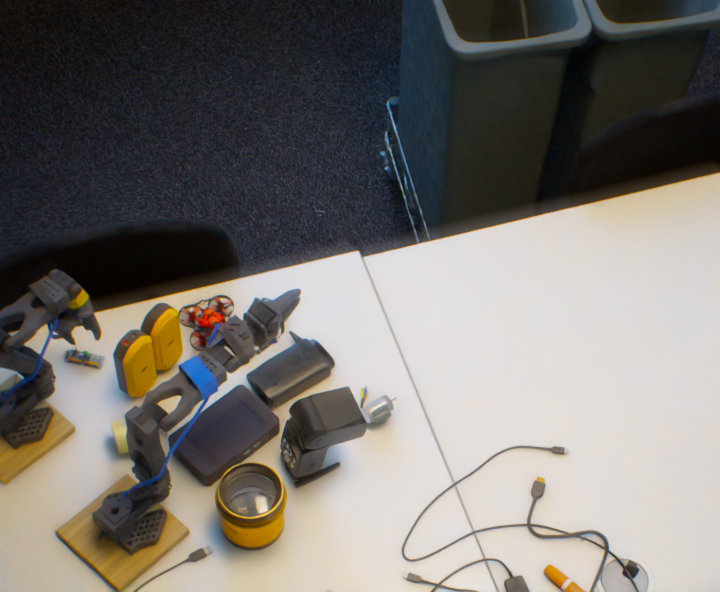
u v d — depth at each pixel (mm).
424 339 2783
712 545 2624
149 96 3968
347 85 4038
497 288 2850
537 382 2757
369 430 2675
